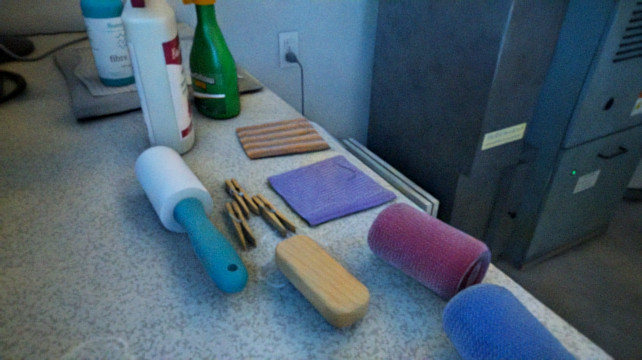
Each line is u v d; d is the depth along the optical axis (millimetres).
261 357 313
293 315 345
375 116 1631
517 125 1268
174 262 395
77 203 472
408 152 1508
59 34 1074
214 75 622
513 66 1131
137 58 493
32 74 823
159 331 331
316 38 1469
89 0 661
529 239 1595
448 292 330
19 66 860
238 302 356
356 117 1725
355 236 429
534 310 353
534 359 249
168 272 384
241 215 440
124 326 335
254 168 540
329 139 611
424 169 1455
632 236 1860
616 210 2019
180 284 372
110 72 714
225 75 626
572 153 1416
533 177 1510
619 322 1473
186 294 363
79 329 333
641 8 1204
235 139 608
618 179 1689
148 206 468
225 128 638
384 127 1597
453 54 1217
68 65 831
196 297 360
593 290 1593
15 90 719
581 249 1783
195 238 372
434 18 1246
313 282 329
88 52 896
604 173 1604
